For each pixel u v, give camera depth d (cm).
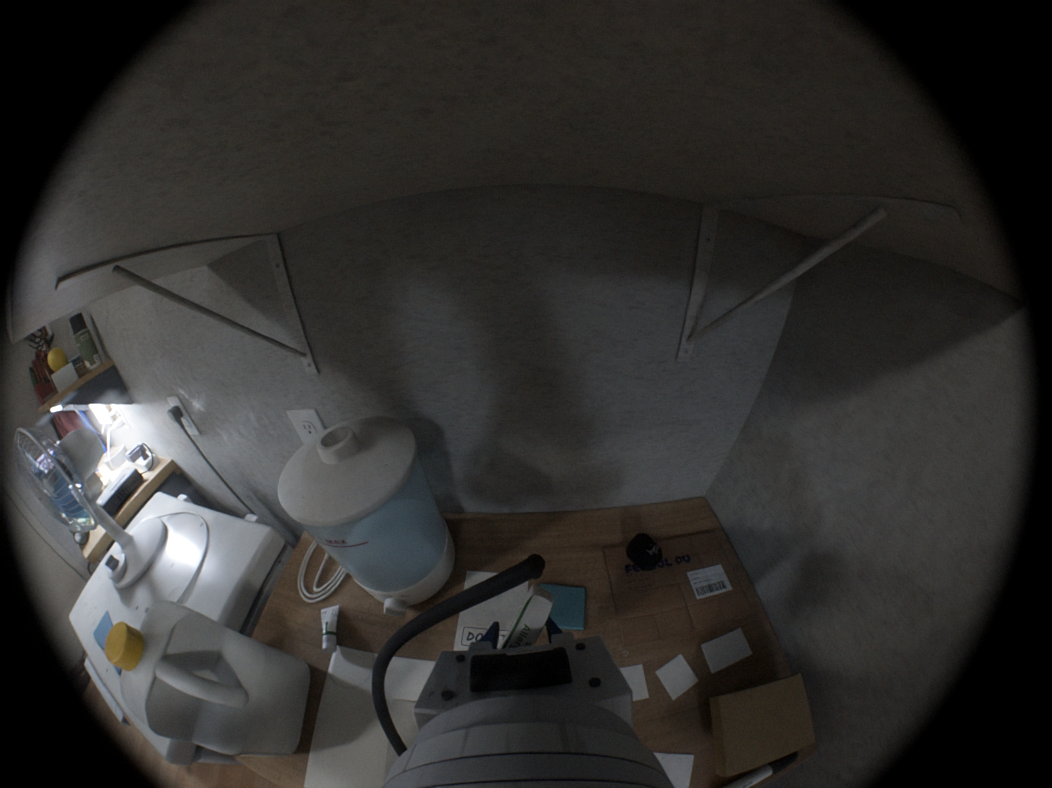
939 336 7.5
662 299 28.5
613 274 27.2
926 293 8.0
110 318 22.4
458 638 30.7
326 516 20.4
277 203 13.6
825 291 20.9
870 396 16.4
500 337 31.5
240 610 26.3
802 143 5.3
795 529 26.1
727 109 5.4
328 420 38.5
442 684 9.7
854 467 18.2
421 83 5.6
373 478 23.9
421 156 12.7
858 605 13.2
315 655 25.4
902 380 12.3
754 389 35.2
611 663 10.3
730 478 42.2
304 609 31.1
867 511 15.6
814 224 15.4
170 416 34.7
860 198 6.3
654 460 43.3
